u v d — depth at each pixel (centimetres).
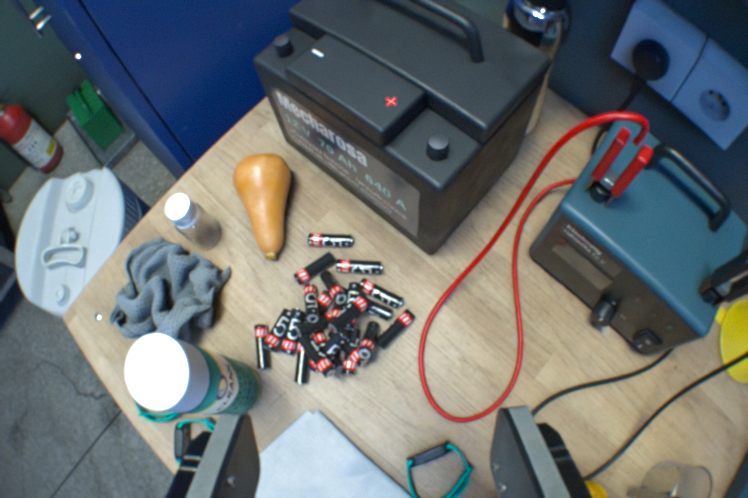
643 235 36.9
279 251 53.9
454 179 37.7
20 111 139.1
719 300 32.6
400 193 43.4
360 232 54.0
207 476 8.3
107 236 81.4
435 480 44.0
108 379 49.7
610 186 35.2
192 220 48.2
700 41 32.5
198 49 54.3
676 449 41.7
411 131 39.0
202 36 53.2
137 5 41.7
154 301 48.5
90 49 40.9
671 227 36.9
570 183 50.9
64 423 132.0
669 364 45.4
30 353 141.9
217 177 58.0
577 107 58.7
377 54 39.1
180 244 55.2
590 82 53.0
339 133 42.6
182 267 50.5
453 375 47.7
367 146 40.4
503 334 48.8
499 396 46.5
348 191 55.9
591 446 43.4
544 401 45.4
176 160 65.8
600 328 47.9
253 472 10.5
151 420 46.1
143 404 30.4
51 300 81.6
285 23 63.8
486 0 55.0
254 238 54.7
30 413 133.4
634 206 37.9
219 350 50.3
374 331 47.9
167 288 52.8
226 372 38.9
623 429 43.6
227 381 38.6
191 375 31.6
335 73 38.7
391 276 51.9
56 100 167.2
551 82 58.9
